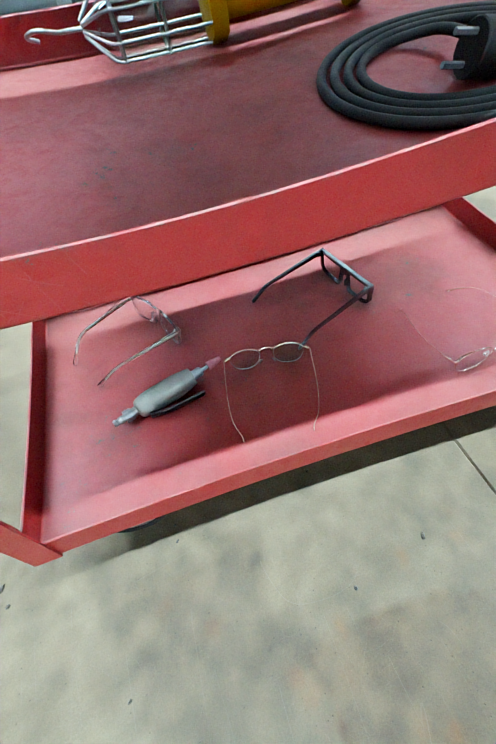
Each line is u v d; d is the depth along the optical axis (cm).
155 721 51.4
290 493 65.2
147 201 32.5
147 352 69.8
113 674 54.5
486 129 25.3
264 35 50.5
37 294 24.4
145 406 59.3
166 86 45.3
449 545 58.7
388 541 59.6
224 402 61.7
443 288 70.9
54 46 51.6
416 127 33.4
